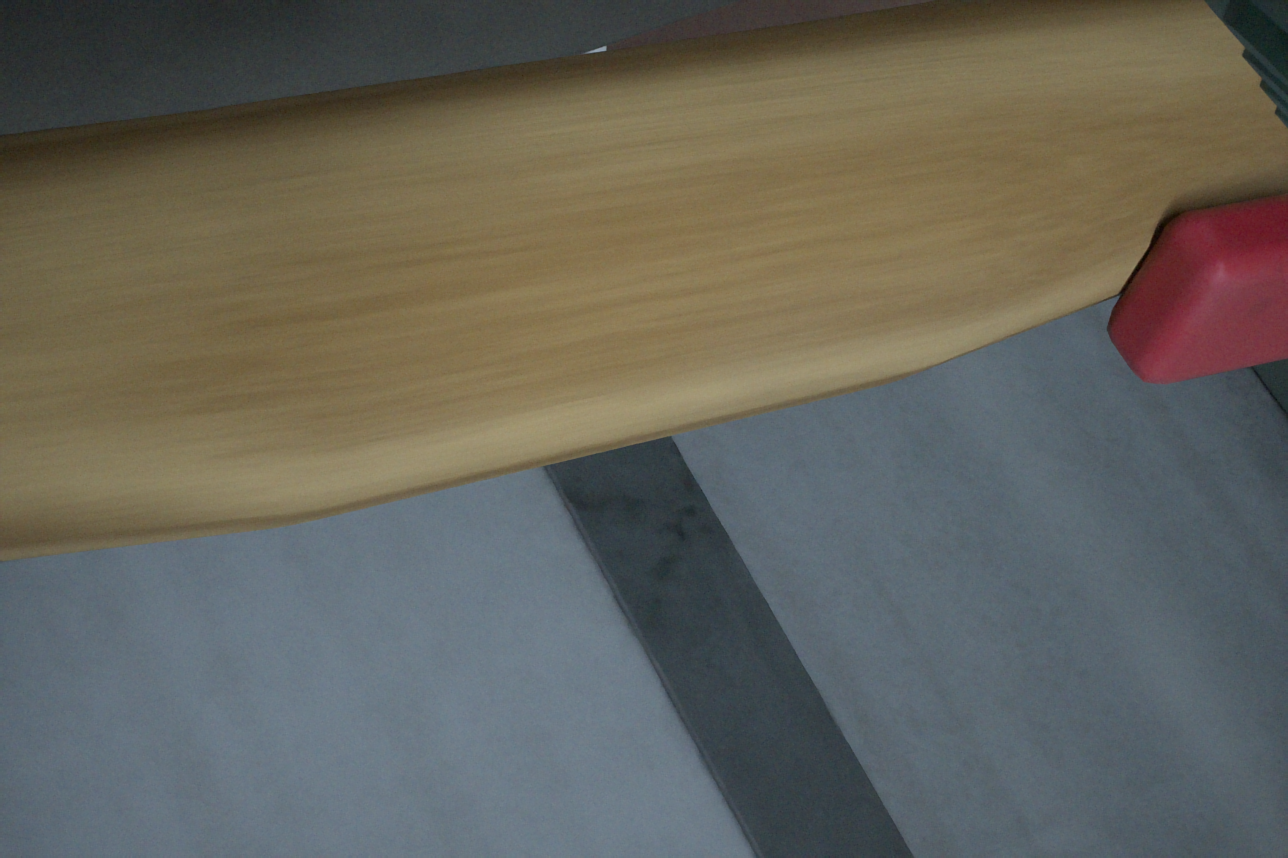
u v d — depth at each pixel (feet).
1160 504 2.035
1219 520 2.046
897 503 1.941
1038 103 0.792
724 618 1.804
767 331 0.745
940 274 0.772
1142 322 0.833
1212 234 0.811
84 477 0.653
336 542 1.743
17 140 0.677
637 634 1.773
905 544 1.916
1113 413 2.085
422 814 1.630
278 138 0.687
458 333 0.687
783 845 1.698
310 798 1.610
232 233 0.663
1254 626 1.983
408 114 0.708
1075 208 0.797
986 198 0.775
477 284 0.690
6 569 1.643
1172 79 0.823
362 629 1.705
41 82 0.924
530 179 0.704
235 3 0.935
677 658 1.768
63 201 0.651
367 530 1.758
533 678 1.726
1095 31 0.819
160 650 1.643
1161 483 2.051
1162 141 0.818
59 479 0.650
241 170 0.674
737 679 1.774
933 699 1.830
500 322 0.693
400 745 1.657
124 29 0.921
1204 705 1.913
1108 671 1.903
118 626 1.644
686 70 0.752
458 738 1.675
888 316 0.768
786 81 0.757
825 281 0.749
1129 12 0.834
